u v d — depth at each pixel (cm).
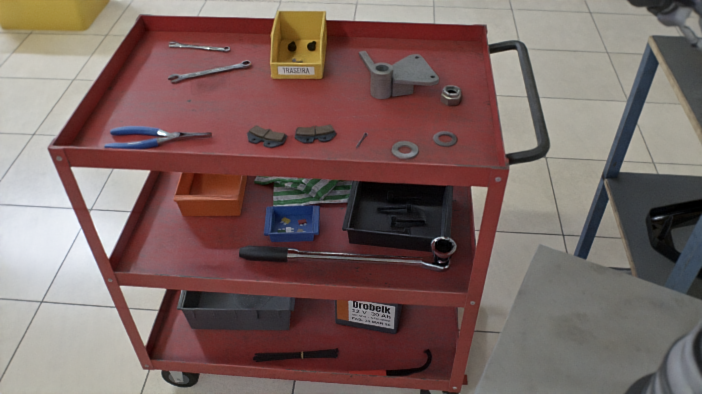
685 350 73.5
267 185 157.7
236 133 117.9
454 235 144.7
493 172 104.4
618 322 102.1
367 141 115.8
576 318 102.8
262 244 143.1
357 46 140.9
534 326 101.7
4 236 210.8
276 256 137.0
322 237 144.6
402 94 126.2
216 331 166.3
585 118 256.7
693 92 118.1
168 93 128.0
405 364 158.6
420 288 133.5
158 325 166.3
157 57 138.4
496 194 107.7
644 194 154.5
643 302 104.9
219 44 142.2
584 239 175.2
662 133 249.2
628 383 93.9
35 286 194.9
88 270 199.6
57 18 309.9
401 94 126.2
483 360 174.6
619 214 149.5
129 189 227.5
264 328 166.0
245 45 141.7
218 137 117.1
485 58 134.4
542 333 100.7
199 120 121.1
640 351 98.0
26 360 175.4
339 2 334.0
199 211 148.9
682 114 258.5
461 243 142.8
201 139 116.7
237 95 127.1
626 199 153.3
